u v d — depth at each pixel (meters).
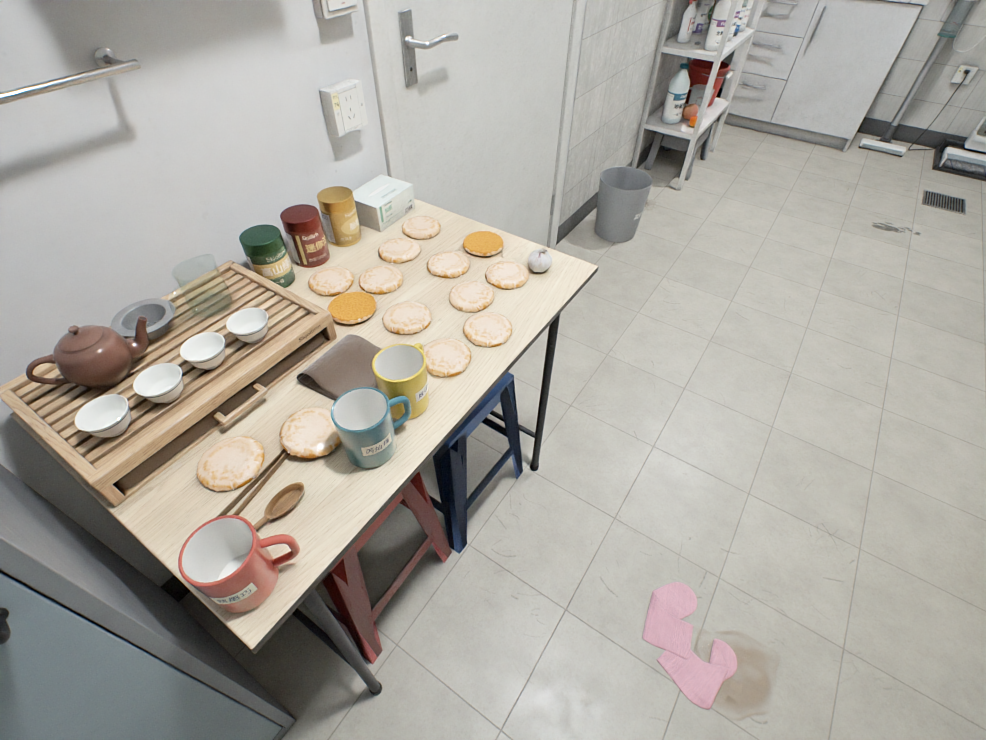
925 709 1.119
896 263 2.322
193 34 0.772
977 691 1.144
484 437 1.618
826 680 1.156
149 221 0.832
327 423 0.737
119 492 0.652
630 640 1.210
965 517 1.442
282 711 0.998
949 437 1.638
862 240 2.455
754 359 1.877
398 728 1.085
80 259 0.771
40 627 0.478
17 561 0.434
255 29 0.845
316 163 1.061
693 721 1.099
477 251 1.057
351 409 0.705
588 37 1.815
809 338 1.961
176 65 0.771
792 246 2.412
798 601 1.276
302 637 1.207
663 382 1.792
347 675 1.153
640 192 2.217
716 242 2.429
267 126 0.935
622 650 1.195
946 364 1.870
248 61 0.858
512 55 1.484
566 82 1.819
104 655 0.558
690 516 1.435
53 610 0.482
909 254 2.375
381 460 0.699
